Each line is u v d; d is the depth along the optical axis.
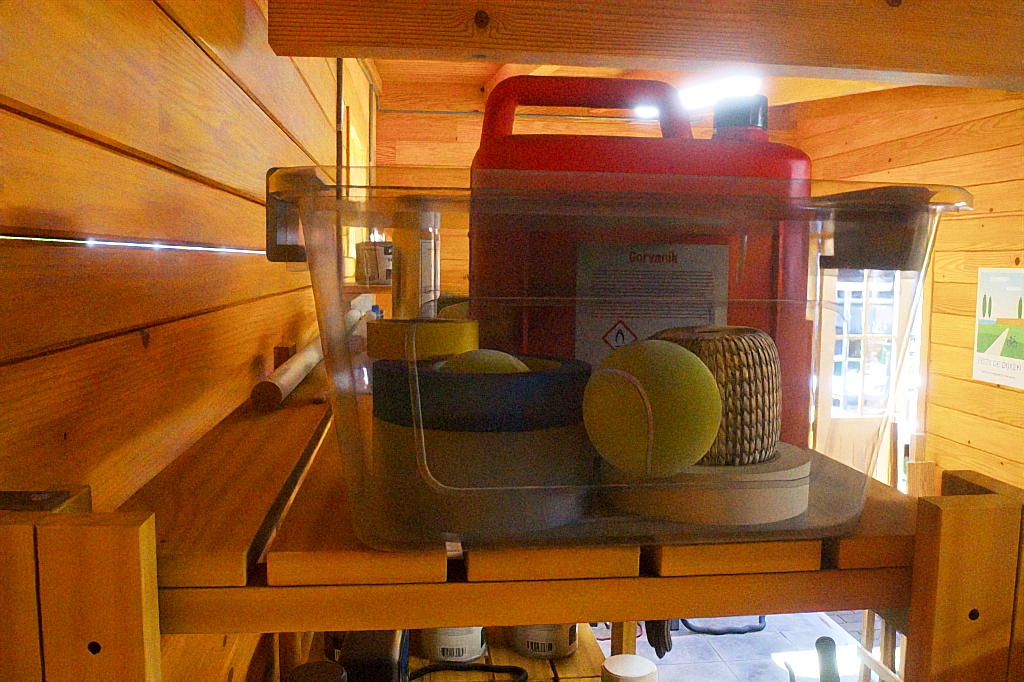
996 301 3.120
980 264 3.214
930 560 0.403
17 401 0.422
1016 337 3.011
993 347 3.136
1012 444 3.029
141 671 0.360
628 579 0.406
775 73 1.093
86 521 0.357
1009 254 3.049
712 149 0.580
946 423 3.425
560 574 0.401
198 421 0.793
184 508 0.450
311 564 0.387
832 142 4.387
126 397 0.590
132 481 0.602
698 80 2.871
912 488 3.416
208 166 0.827
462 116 4.586
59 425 0.475
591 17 1.010
